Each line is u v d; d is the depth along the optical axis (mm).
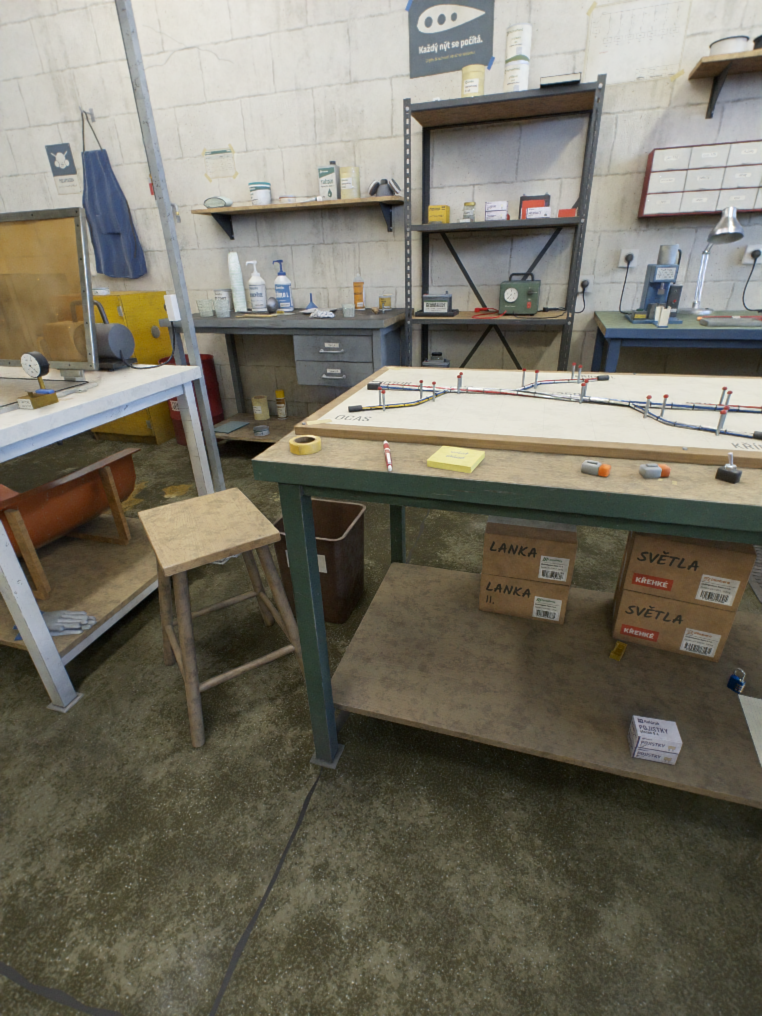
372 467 823
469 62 2436
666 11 2164
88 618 1518
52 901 1003
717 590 1218
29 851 1091
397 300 3035
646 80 2279
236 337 3463
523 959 899
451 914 963
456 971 886
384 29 2477
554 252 2684
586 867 1030
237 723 1379
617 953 902
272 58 2671
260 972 893
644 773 1033
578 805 1146
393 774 1229
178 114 2933
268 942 932
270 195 2908
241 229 3123
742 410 972
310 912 973
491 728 1142
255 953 918
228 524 1272
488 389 1159
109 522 2124
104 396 1424
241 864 1055
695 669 1284
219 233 3175
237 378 3514
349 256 3004
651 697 1208
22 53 3041
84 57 2947
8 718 1418
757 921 939
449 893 995
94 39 2888
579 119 2410
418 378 1337
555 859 1046
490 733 1130
